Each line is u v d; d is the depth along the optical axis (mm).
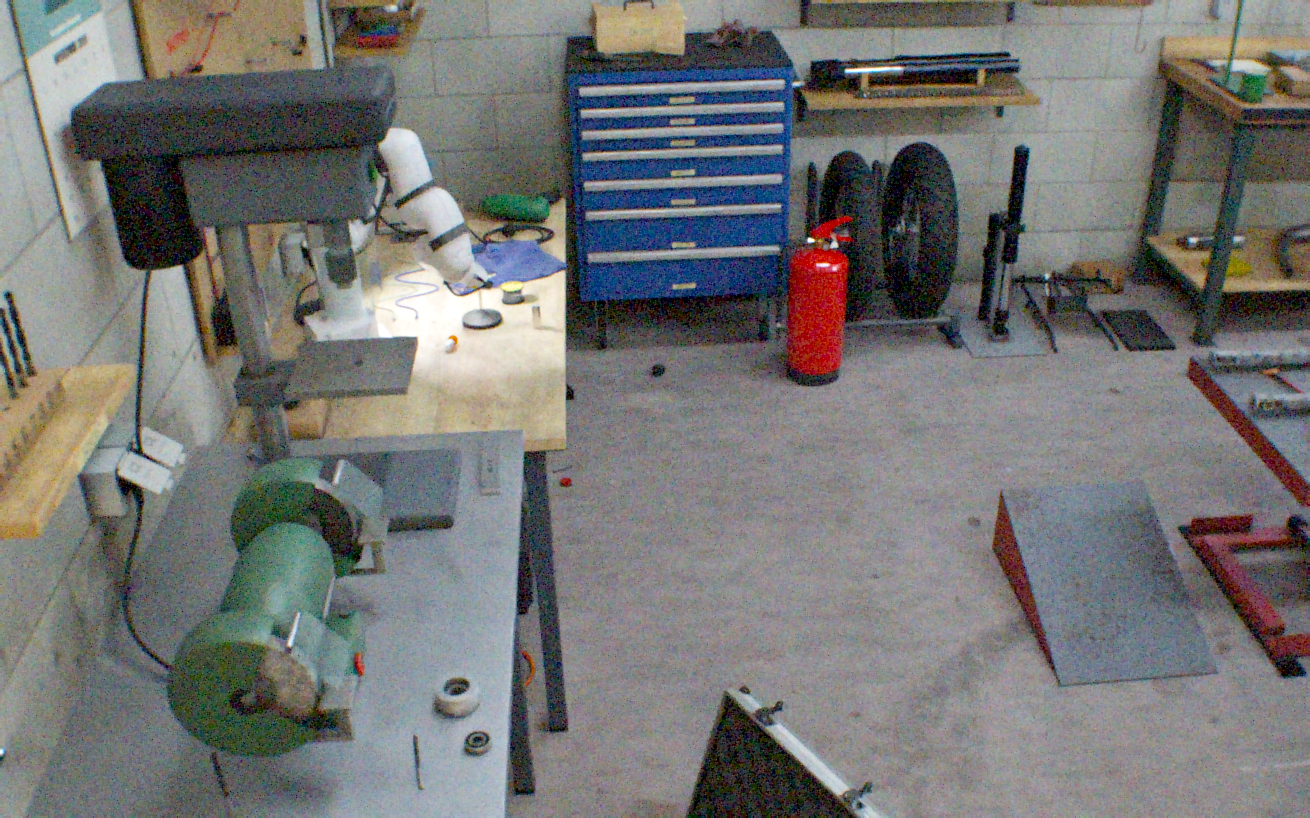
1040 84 4399
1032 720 2734
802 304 3939
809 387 4077
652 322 4519
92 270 1740
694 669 2906
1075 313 4538
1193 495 3491
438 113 4310
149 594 1806
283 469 1645
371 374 1857
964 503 3479
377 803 1454
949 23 4264
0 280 1454
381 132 1639
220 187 1677
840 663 2914
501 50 4212
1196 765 2599
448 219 2379
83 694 1619
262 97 1604
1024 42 4315
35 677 1495
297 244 2817
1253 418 2782
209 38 2257
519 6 4139
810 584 3176
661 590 3166
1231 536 3265
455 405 2423
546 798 2568
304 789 1474
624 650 2969
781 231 4097
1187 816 2478
